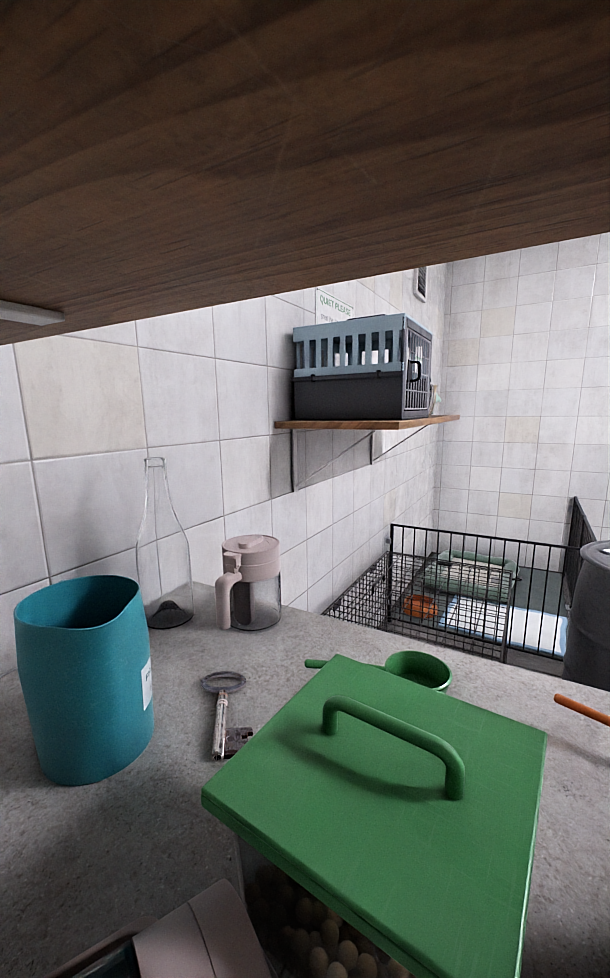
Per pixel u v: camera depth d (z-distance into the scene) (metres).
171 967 0.185
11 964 0.245
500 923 0.169
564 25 0.063
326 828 0.209
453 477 2.996
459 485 2.986
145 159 0.094
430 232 0.136
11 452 0.544
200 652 0.559
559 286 2.474
